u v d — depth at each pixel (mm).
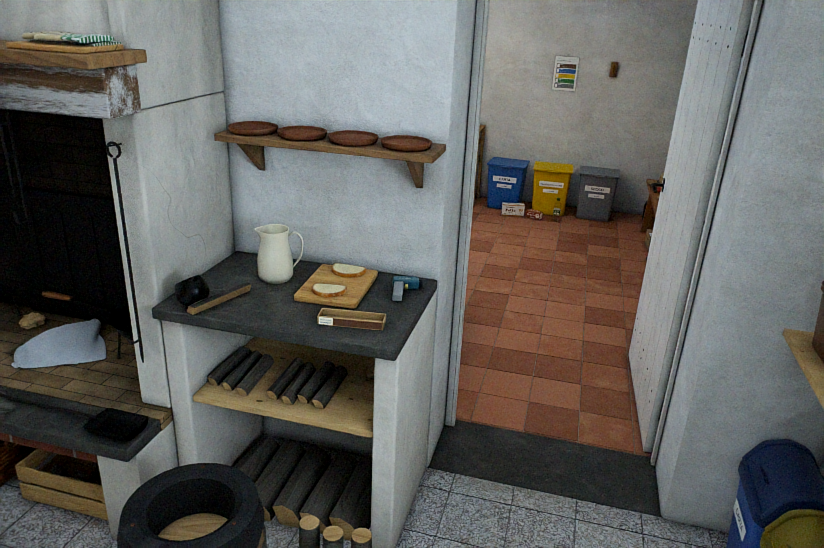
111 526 2317
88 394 2373
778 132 1952
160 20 1962
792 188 1998
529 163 6374
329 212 2443
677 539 2457
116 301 2808
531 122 6225
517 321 4076
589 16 5760
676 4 5553
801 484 2009
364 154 2107
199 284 2084
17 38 1919
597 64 5887
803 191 1993
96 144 2564
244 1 2230
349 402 2283
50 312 2934
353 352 1965
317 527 2154
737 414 2313
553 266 4951
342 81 2244
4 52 1688
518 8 5888
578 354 3723
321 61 2237
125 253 2105
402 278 2318
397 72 2185
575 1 5745
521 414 3159
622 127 6029
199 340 2277
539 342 3842
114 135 1952
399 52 2159
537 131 6241
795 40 1855
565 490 2679
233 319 2061
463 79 2323
